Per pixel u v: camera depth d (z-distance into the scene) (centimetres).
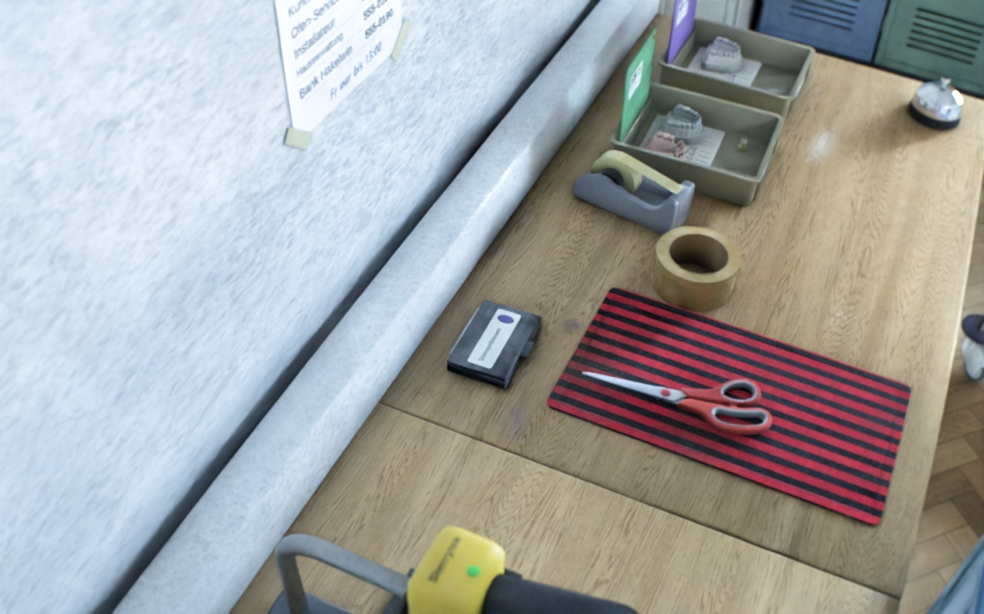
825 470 101.5
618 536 98.2
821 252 124.0
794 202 130.7
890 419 105.4
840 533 96.8
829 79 150.9
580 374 111.9
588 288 121.3
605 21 147.7
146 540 91.0
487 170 123.7
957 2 272.5
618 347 114.3
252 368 98.2
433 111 115.4
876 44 297.7
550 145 135.7
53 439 73.9
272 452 96.4
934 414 105.9
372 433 108.3
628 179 127.3
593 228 128.6
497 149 126.6
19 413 69.4
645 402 108.8
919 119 141.9
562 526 99.4
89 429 77.6
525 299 120.5
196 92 74.8
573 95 137.5
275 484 94.3
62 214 66.4
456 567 65.0
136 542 89.6
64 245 67.7
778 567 94.8
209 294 86.7
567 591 63.0
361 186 105.7
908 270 121.3
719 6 266.8
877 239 125.3
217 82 76.8
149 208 74.9
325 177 98.0
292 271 98.7
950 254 123.0
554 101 133.4
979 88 287.3
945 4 274.9
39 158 62.5
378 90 101.4
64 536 79.2
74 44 61.5
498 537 98.9
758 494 100.5
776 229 127.2
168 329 82.9
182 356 86.2
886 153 137.6
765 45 151.4
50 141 62.8
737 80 150.2
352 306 109.0
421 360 114.9
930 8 278.3
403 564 97.5
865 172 134.7
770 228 127.4
